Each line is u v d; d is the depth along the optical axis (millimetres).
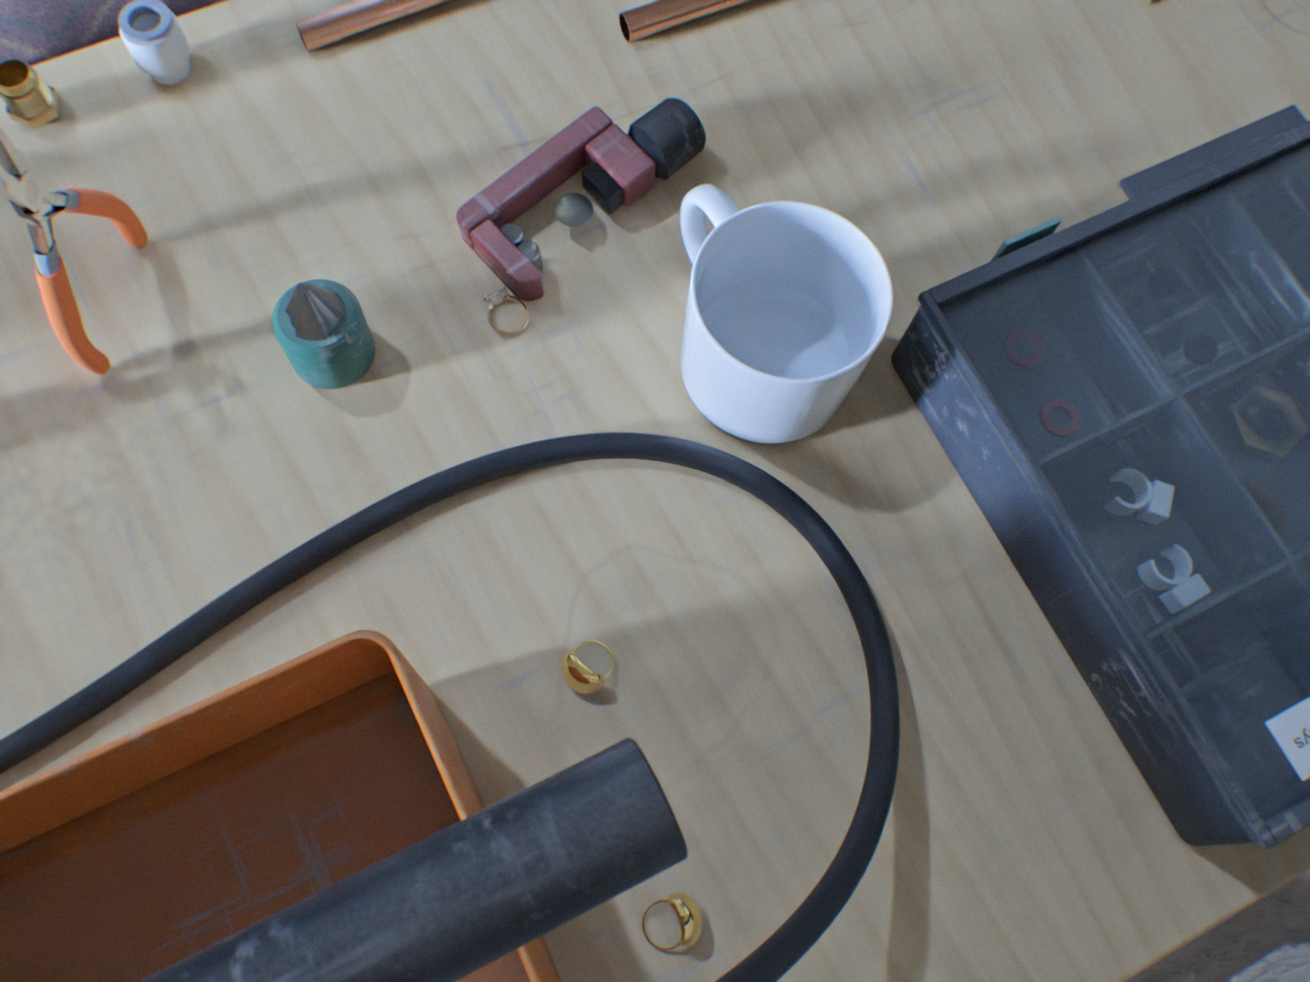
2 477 500
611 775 234
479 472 500
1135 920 465
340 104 571
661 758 476
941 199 572
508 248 526
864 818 429
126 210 512
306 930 221
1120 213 500
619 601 496
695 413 527
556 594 496
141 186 550
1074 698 493
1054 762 484
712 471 509
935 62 599
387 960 219
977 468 501
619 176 538
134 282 534
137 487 502
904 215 568
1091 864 471
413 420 519
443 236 550
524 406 524
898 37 603
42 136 556
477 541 502
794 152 576
